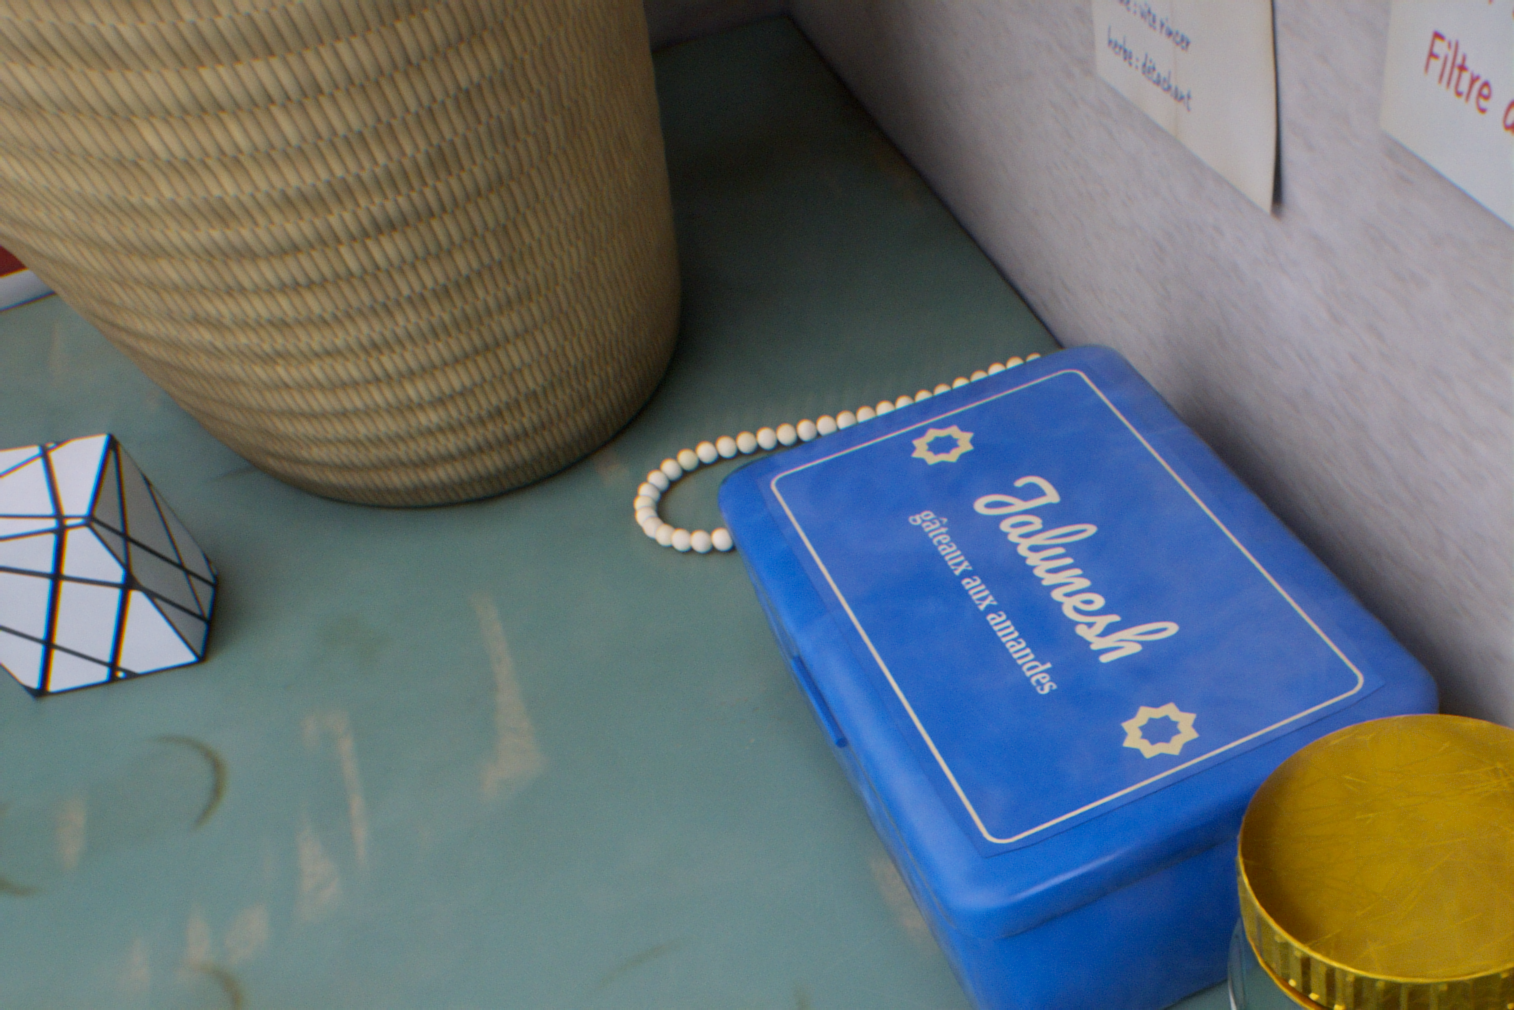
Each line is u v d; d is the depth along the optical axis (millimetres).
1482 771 314
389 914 470
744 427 621
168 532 565
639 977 443
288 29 441
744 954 444
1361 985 289
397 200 486
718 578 560
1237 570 412
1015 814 364
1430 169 334
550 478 613
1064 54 510
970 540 435
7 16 434
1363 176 361
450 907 469
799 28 879
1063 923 365
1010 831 361
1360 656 385
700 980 440
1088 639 402
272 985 457
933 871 357
